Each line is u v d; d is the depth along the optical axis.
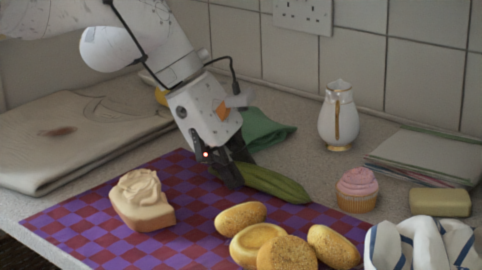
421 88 1.235
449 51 1.173
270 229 0.896
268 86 1.488
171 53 1.012
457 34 1.153
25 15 0.823
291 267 0.820
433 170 1.042
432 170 1.043
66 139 1.258
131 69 1.629
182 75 1.017
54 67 1.476
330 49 1.347
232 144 1.104
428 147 1.121
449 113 1.212
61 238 0.975
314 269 0.837
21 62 1.416
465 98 1.181
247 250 0.865
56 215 1.034
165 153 1.214
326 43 1.349
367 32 1.281
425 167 1.057
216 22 1.543
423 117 1.252
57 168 1.117
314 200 1.041
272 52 1.456
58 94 1.441
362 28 1.279
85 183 1.125
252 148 1.206
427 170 1.046
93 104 1.421
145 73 1.564
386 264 0.807
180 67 1.016
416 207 0.975
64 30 0.856
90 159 1.151
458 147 1.113
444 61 1.186
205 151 1.025
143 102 1.443
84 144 1.227
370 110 1.322
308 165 1.147
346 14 1.294
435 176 1.041
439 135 1.151
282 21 1.397
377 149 1.131
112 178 1.135
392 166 1.095
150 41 0.923
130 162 1.188
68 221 1.017
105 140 1.238
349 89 1.153
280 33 1.423
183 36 1.030
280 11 1.392
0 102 1.387
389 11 1.229
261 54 1.484
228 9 1.503
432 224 0.820
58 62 1.480
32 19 0.831
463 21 1.138
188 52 1.025
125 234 0.977
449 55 1.176
